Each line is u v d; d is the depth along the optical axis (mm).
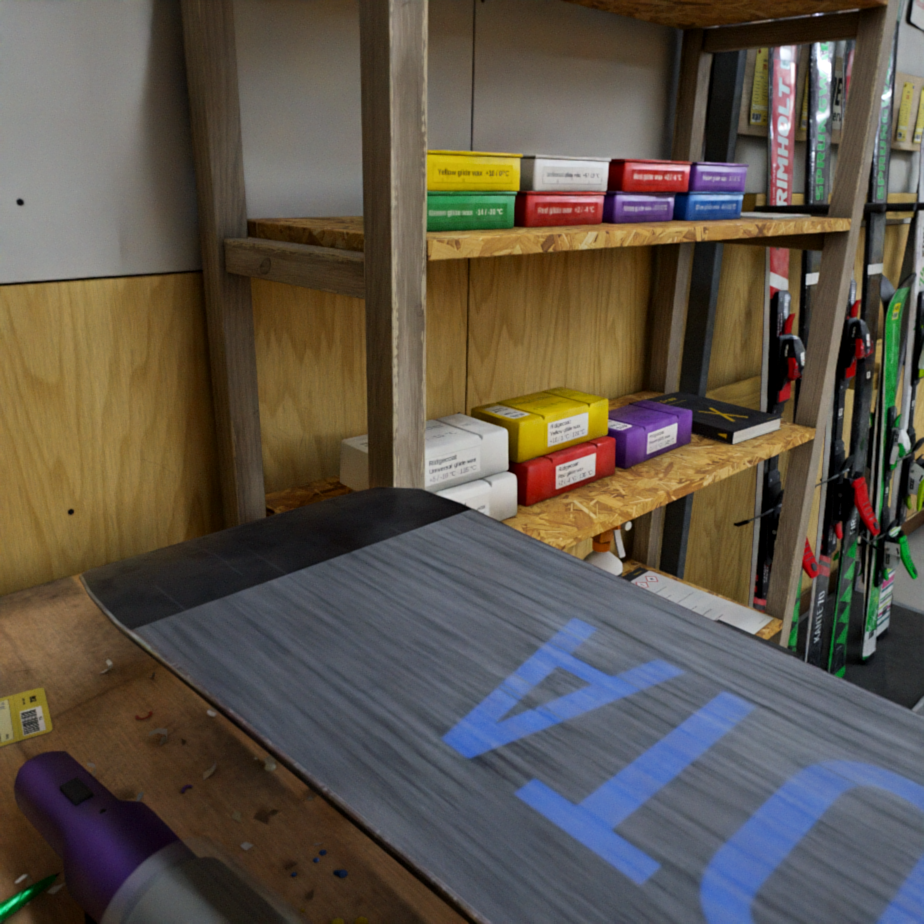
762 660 470
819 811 358
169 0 864
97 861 460
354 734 401
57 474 908
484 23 1161
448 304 1249
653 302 1630
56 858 543
